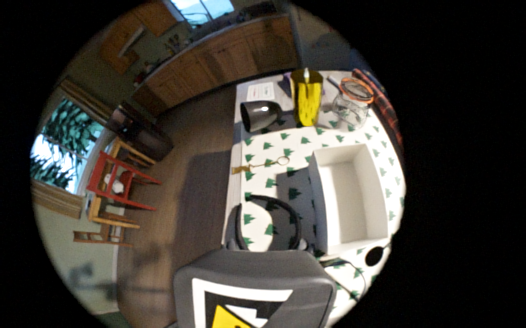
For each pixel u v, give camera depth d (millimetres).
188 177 1412
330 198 185
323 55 780
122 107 1046
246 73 1496
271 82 382
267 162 282
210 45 1136
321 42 638
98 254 1286
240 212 257
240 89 446
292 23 625
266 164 279
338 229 156
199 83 1764
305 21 490
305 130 261
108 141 1689
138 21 748
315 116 226
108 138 1684
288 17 599
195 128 1729
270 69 1345
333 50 645
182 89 1893
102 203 1558
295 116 265
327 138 226
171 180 1536
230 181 309
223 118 1535
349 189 168
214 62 1389
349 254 125
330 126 229
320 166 216
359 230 130
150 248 1287
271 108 258
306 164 235
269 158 283
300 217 205
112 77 1511
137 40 1133
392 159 112
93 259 1174
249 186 281
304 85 169
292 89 207
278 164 267
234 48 1150
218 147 1374
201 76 1635
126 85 1841
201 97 2082
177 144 1784
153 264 1175
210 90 1970
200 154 1463
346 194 169
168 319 785
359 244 99
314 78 159
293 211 188
